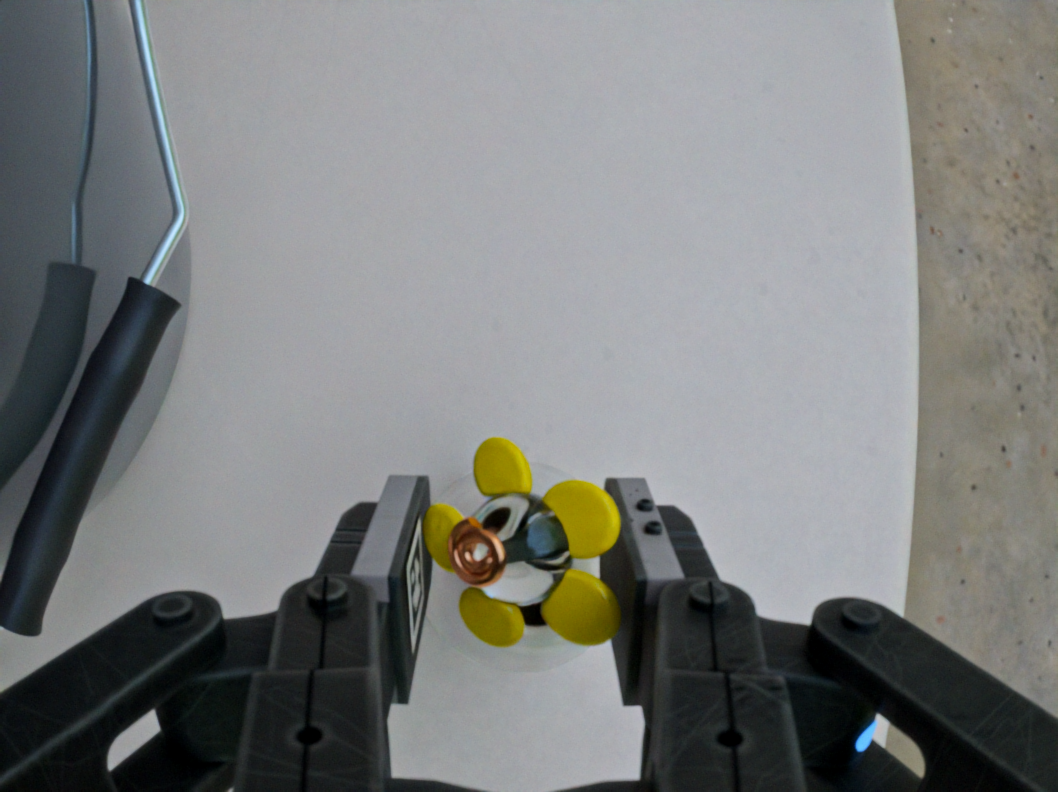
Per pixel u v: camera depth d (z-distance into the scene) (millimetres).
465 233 269
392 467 254
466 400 259
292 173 270
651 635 92
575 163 276
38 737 59
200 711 80
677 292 270
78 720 62
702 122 282
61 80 112
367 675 67
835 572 256
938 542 1007
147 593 243
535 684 245
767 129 283
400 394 259
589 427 260
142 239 174
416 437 256
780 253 274
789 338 269
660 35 288
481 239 269
